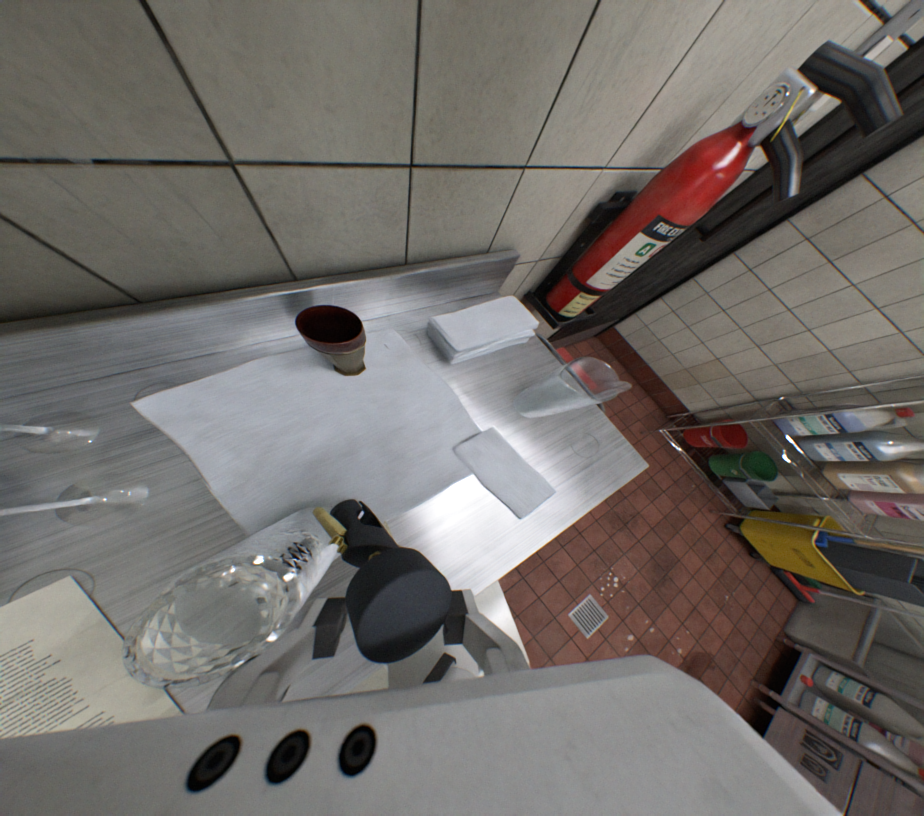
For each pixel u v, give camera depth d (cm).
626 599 126.2
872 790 92.1
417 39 15.5
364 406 34.2
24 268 17.7
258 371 31.9
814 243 90.6
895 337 89.5
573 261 52.0
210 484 27.1
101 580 23.0
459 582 30.8
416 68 16.6
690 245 78.1
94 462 25.2
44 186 14.7
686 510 153.9
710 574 144.4
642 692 6.7
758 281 106.1
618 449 43.9
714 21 21.2
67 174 14.6
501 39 16.9
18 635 20.7
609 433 44.4
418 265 32.9
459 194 26.5
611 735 5.7
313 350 34.5
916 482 91.3
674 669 7.5
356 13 13.6
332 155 18.9
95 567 23.1
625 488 146.6
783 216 91.2
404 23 14.6
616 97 23.8
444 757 5.2
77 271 19.1
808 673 126.9
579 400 44.9
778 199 28.4
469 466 34.8
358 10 13.5
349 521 17.0
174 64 12.8
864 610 139.1
